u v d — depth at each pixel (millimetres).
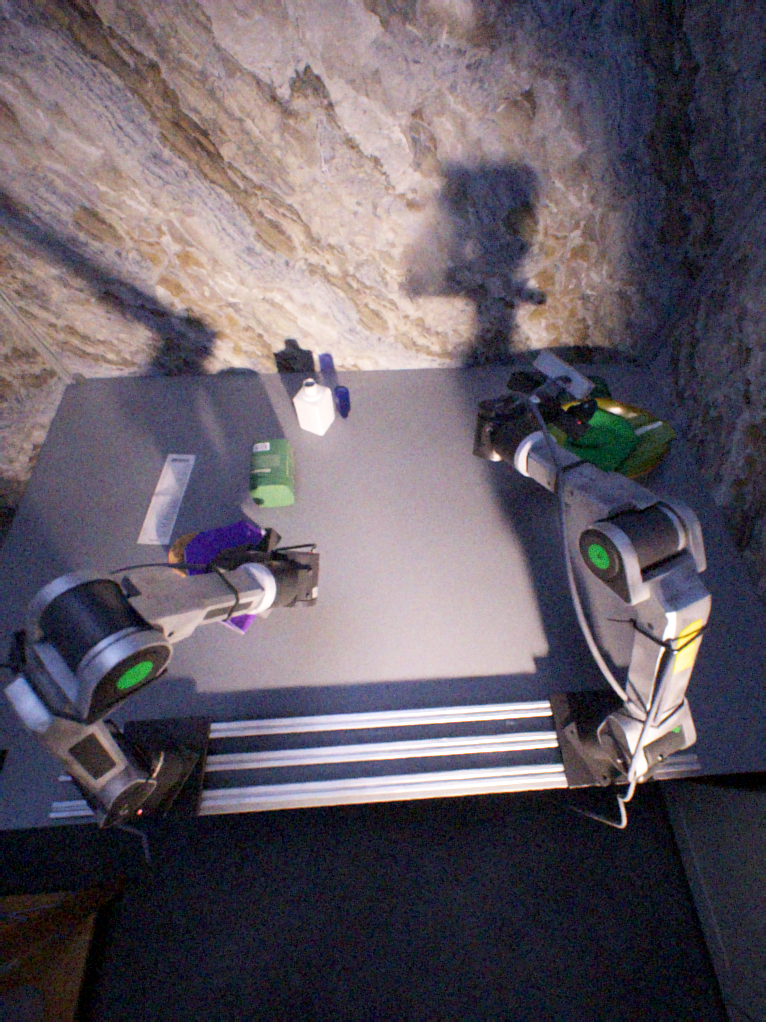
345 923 1107
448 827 1208
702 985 1066
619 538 377
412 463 886
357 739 644
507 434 524
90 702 297
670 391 968
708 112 617
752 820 888
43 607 308
